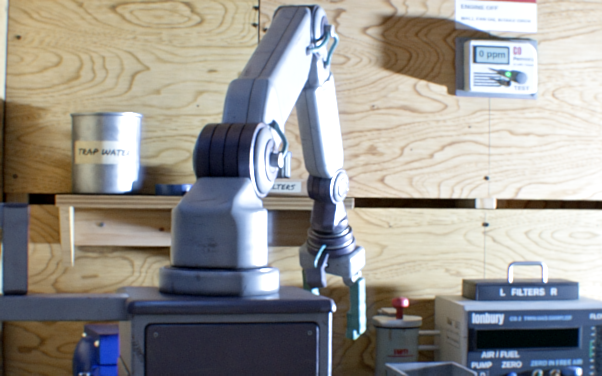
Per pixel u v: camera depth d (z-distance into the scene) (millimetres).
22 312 1107
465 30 2030
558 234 2055
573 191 2058
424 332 1953
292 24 1416
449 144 2026
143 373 1096
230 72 1973
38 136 1929
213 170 1216
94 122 1815
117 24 1946
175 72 1960
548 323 1836
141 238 1915
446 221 2026
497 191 2038
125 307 1110
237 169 1210
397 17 2013
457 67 2023
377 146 2008
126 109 1949
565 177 2056
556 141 2053
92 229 1904
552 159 2052
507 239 2042
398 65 2013
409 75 2016
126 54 1949
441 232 2025
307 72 1436
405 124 2015
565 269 2057
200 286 1141
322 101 1541
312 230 1660
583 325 1844
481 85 1994
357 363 2005
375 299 2009
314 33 1449
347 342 2002
